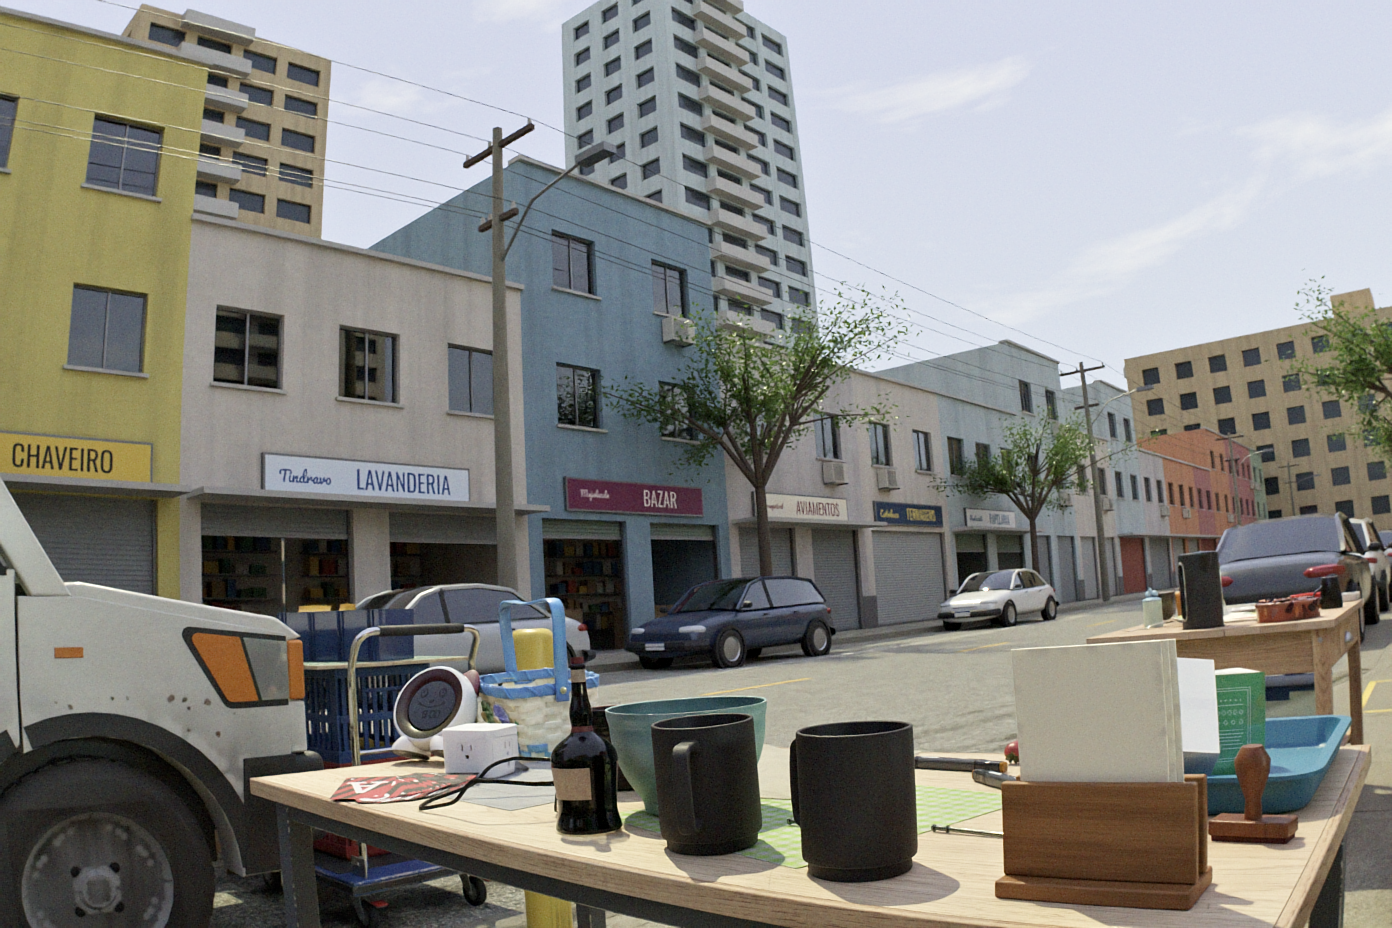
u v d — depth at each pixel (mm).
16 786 1905
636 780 936
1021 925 526
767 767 1200
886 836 660
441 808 1026
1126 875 541
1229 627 2705
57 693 1978
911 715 7453
